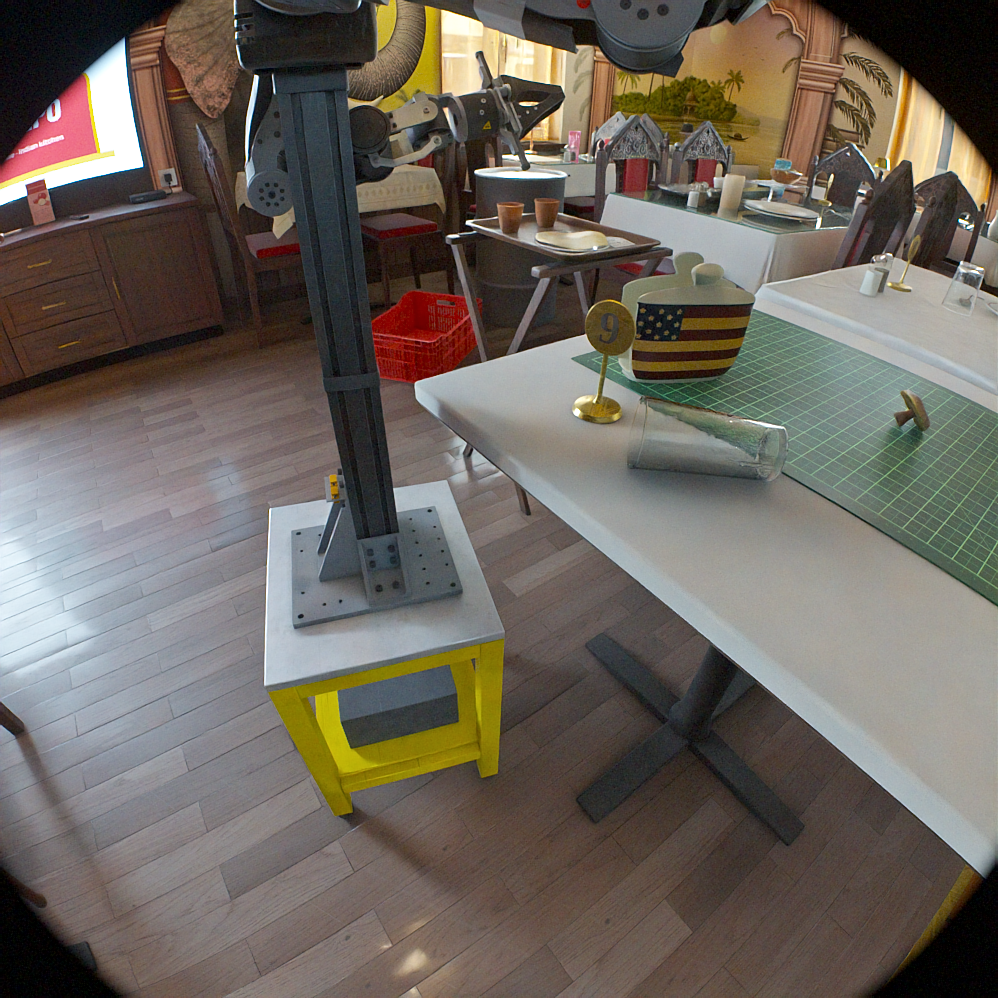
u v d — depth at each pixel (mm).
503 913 838
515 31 274
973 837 258
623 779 994
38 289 2059
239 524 1580
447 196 2703
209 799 963
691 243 1785
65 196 2199
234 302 2992
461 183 3100
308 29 344
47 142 1961
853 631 376
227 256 2833
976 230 2156
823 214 1994
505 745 1074
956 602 396
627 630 1304
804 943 782
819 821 945
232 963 753
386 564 771
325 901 841
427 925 820
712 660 906
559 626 1310
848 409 641
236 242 2820
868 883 847
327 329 551
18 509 1614
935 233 1777
